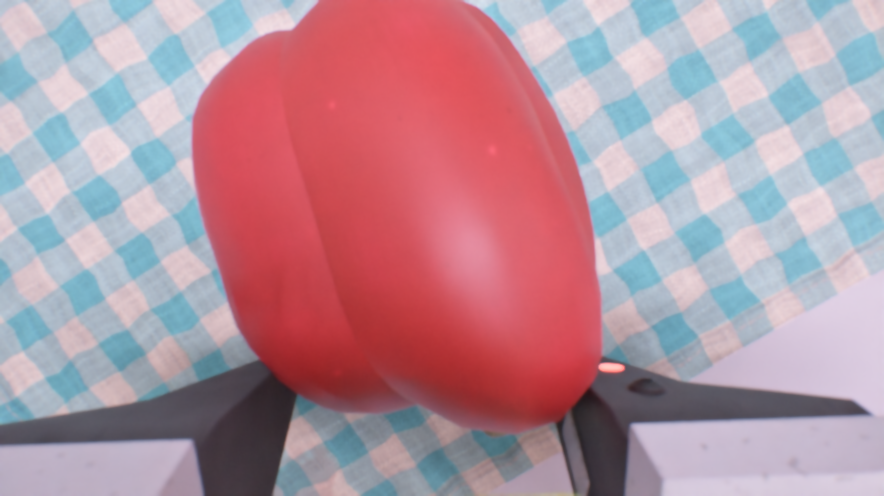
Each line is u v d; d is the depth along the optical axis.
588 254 0.093
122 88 0.151
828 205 0.150
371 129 0.083
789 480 0.066
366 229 0.083
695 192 0.151
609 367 0.107
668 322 0.155
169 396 0.098
